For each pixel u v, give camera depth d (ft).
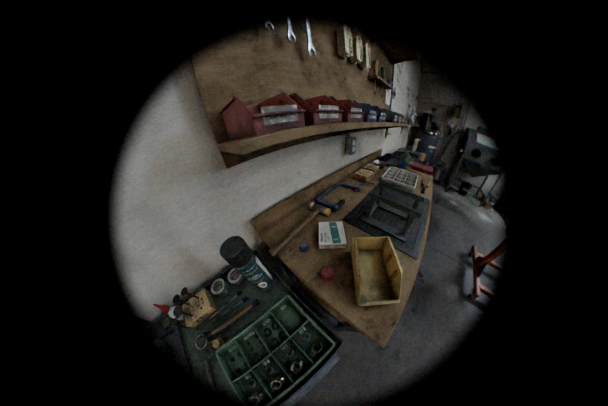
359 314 0.838
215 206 1.167
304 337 0.892
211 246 1.293
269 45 0.620
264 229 1.650
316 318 1.035
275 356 0.766
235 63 0.578
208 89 0.577
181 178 0.830
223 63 0.528
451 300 2.497
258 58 0.648
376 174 2.677
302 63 0.890
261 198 1.553
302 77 0.985
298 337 0.916
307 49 0.745
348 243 1.378
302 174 1.878
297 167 1.747
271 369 0.689
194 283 1.257
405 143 7.343
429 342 1.919
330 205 1.840
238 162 1.026
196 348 0.760
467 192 6.074
